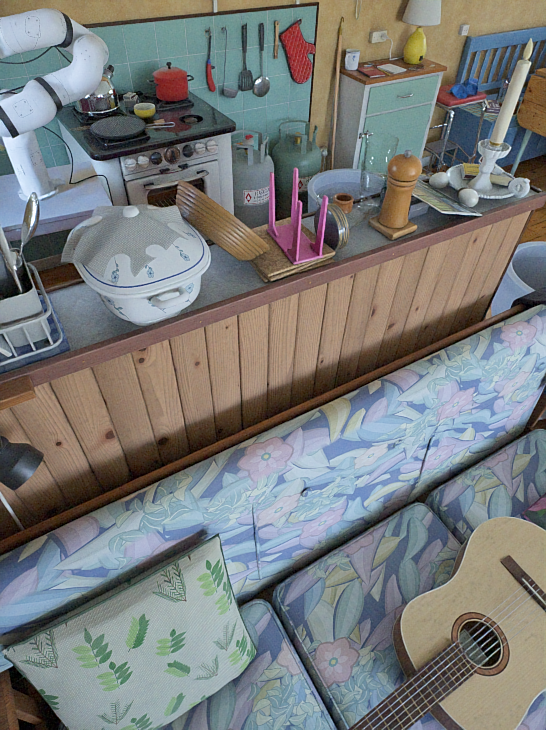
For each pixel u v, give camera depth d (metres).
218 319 0.836
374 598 1.142
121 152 1.894
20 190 1.596
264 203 2.753
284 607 1.127
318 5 2.516
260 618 1.101
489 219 1.070
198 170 2.140
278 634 1.084
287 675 1.023
